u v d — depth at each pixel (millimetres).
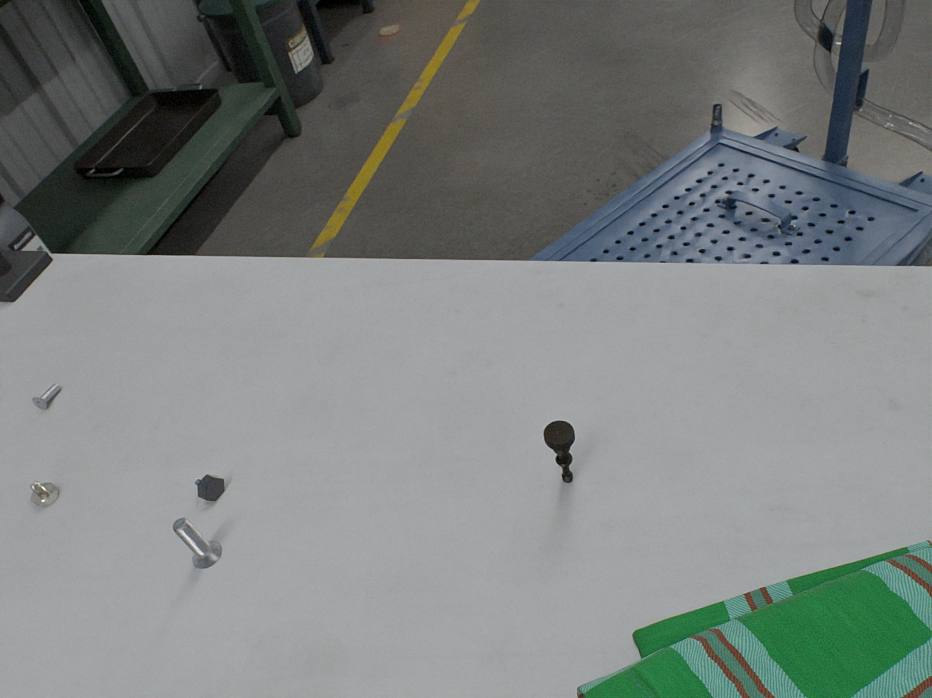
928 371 428
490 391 487
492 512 425
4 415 575
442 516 430
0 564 474
